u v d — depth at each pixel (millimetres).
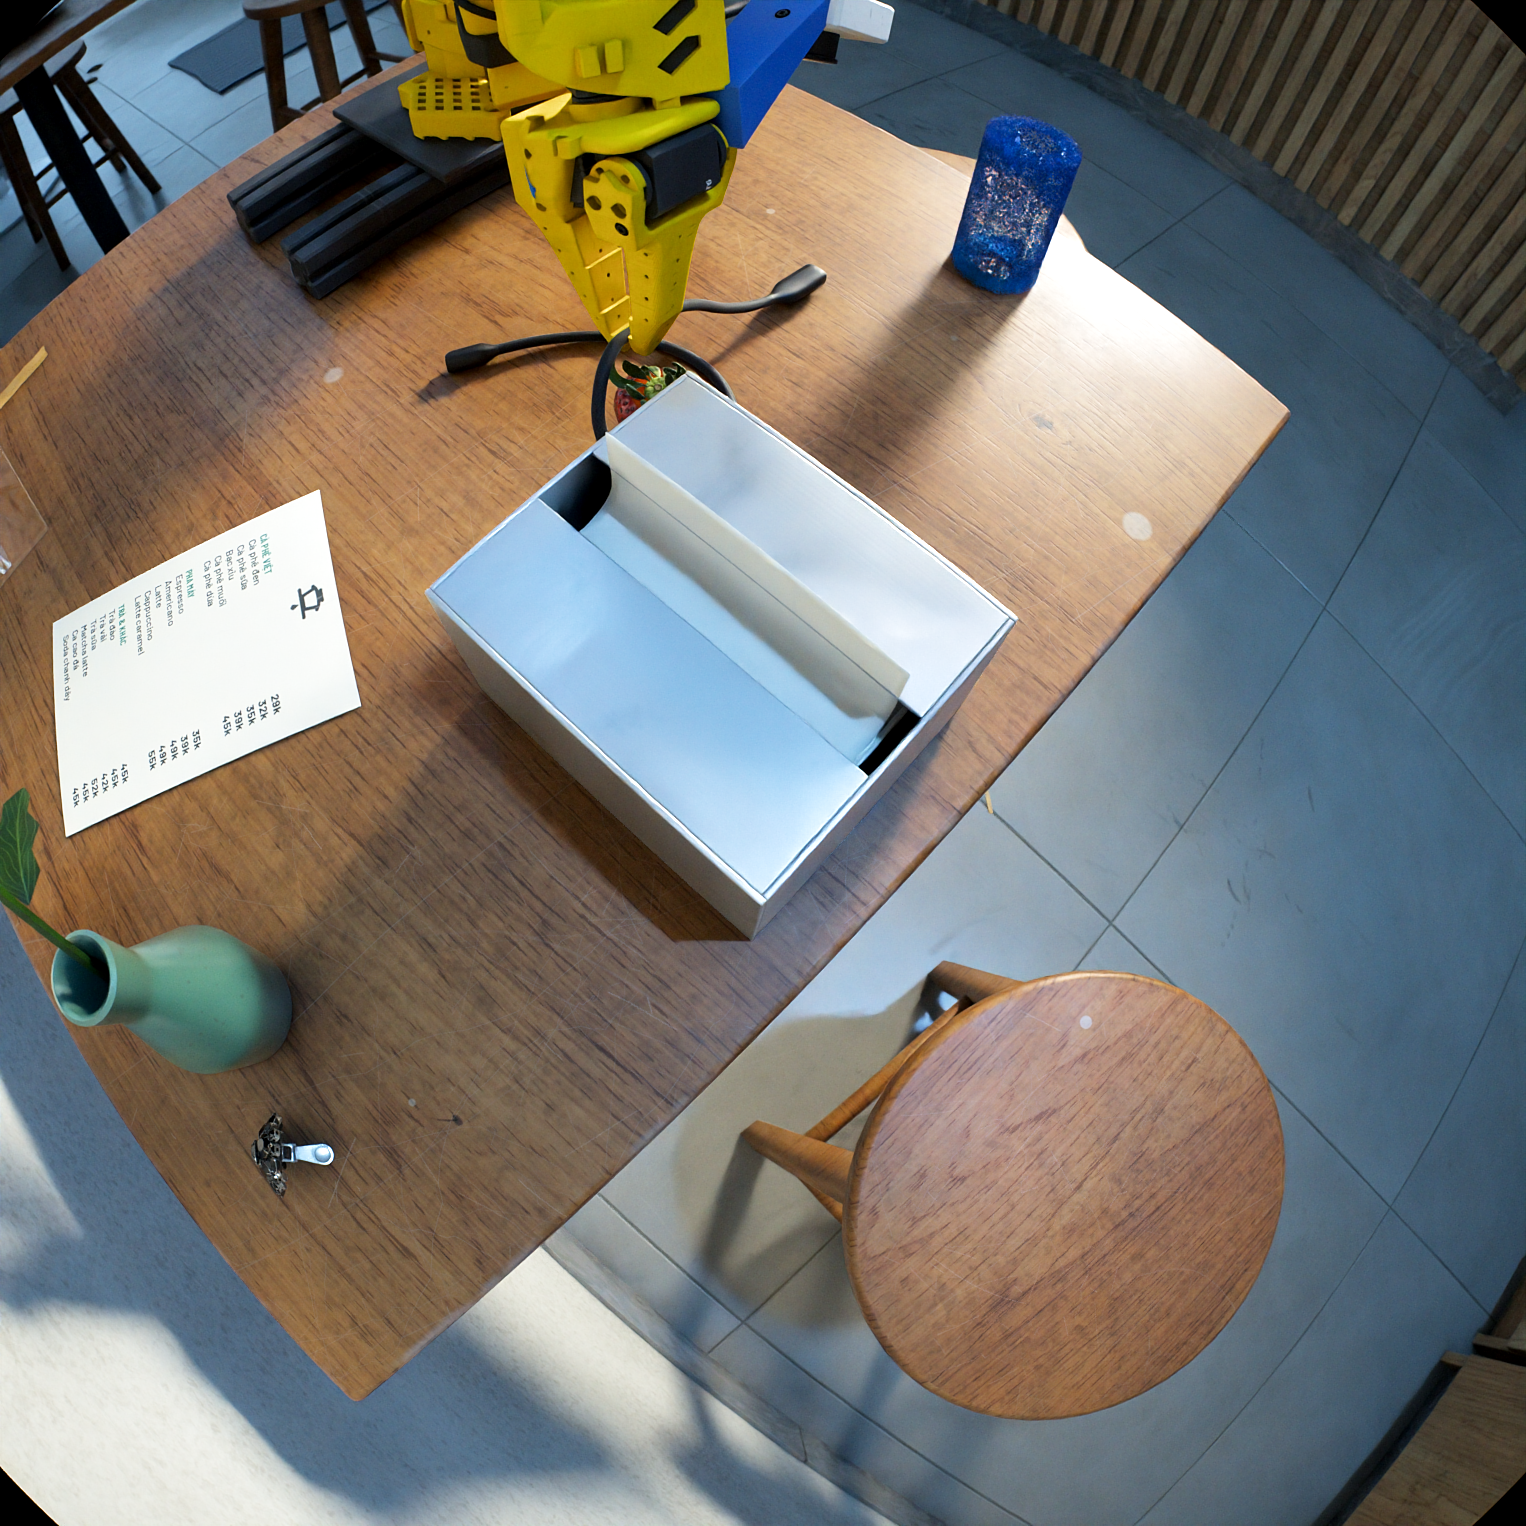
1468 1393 695
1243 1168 494
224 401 359
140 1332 245
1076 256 409
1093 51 1432
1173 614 1120
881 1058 941
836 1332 847
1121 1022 521
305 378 363
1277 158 1342
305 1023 282
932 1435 808
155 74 1557
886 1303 466
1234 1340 842
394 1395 364
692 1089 285
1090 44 1411
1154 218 1389
